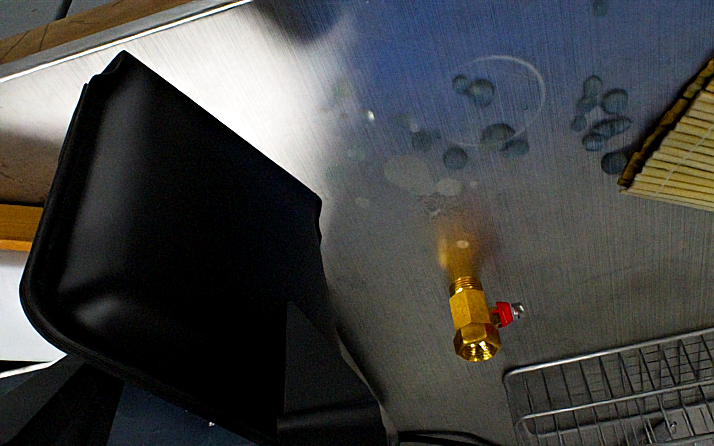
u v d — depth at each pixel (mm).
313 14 309
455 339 431
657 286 470
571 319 494
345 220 408
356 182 386
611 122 363
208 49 320
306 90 339
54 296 164
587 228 423
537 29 320
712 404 588
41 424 161
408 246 428
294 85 336
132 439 410
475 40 323
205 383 181
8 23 416
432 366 533
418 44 323
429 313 482
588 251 439
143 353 171
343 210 402
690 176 382
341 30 316
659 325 504
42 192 381
